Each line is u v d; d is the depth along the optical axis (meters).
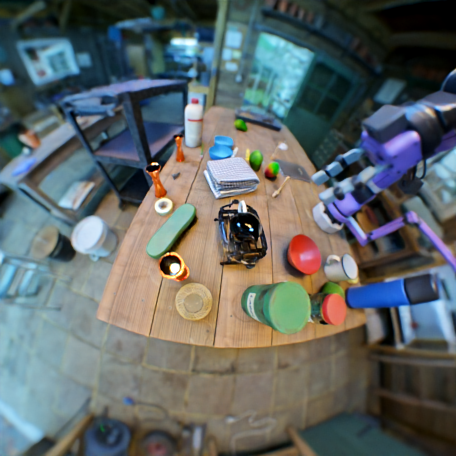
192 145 0.584
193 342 0.215
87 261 0.842
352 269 0.308
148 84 0.519
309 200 0.539
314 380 0.586
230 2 0.675
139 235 0.324
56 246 0.628
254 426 0.377
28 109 0.764
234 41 1.142
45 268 0.673
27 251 0.663
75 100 0.335
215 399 0.499
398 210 0.728
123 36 1.495
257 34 1.019
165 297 0.258
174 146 1.947
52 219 0.919
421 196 0.681
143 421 0.311
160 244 0.276
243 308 0.265
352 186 0.115
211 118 0.895
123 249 0.294
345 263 0.337
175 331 0.222
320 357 0.704
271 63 3.255
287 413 0.432
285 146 0.788
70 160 1.442
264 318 0.172
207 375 0.599
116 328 0.650
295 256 0.357
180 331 0.224
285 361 0.694
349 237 1.328
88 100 0.334
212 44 1.525
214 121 0.862
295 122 2.106
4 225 0.645
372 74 0.918
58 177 1.222
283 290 0.178
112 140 0.771
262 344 0.229
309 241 0.345
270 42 1.594
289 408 0.457
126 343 0.613
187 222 0.321
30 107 0.780
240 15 0.814
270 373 0.636
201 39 1.508
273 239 0.392
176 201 0.406
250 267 0.263
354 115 1.561
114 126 2.200
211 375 0.602
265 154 0.688
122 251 0.291
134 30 1.701
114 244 0.961
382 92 0.933
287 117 2.054
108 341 0.582
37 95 0.794
